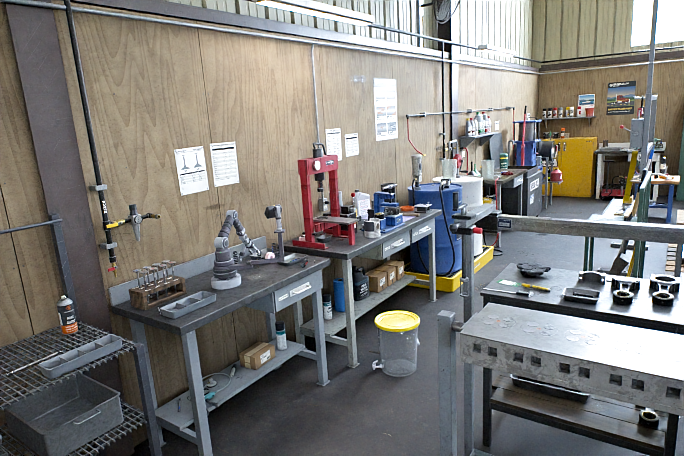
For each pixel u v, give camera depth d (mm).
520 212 7101
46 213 2311
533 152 8028
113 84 2530
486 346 1769
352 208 3748
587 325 1814
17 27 2124
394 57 4913
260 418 3017
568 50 9473
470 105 6755
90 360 1964
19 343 2259
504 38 8371
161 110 2775
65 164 2336
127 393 2739
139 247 2729
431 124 5759
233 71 3190
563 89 9496
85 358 1945
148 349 2829
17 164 2193
